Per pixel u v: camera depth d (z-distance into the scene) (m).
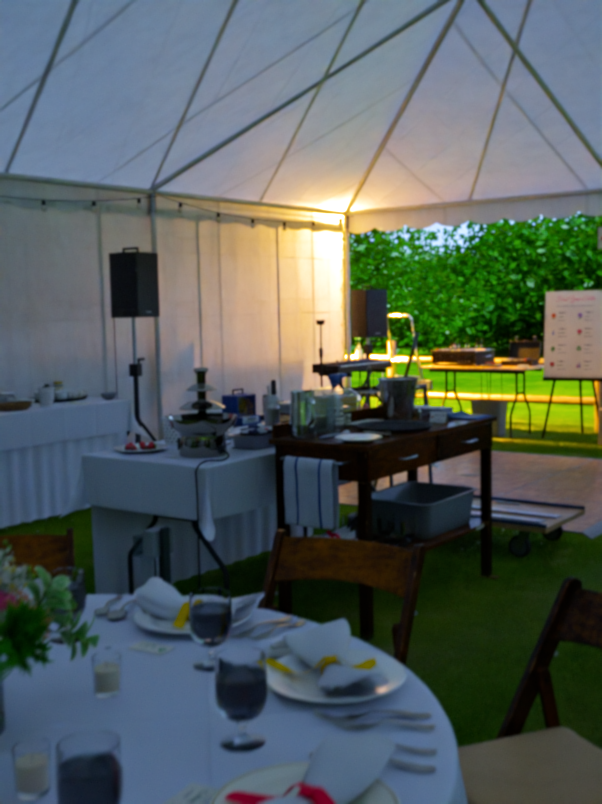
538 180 9.497
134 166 8.099
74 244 8.044
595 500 7.019
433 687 3.704
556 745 2.158
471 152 9.156
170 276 8.945
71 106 6.736
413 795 1.352
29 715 1.649
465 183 9.850
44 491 6.783
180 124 7.591
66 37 5.869
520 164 9.224
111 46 6.126
